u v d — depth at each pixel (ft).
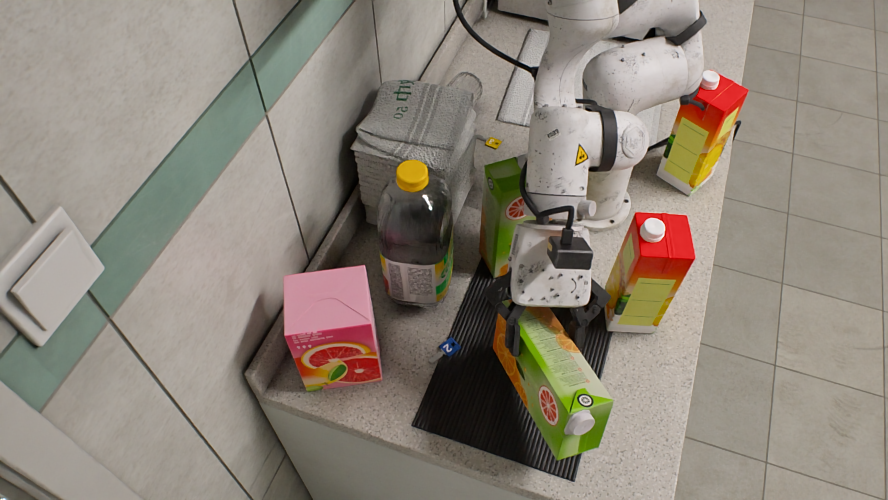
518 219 3.247
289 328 2.773
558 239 2.544
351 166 3.611
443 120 3.388
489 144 4.150
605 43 4.743
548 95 2.929
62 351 1.928
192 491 2.902
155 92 2.006
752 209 7.504
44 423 1.907
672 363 3.279
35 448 1.899
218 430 2.980
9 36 1.498
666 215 2.982
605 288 3.451
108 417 2.212
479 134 4.217
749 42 9.296
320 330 2.770
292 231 3.147
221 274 2.650
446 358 3.285
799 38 9.359
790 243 7.222
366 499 3.996
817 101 8.579
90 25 1.706
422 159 3.257
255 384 3.073
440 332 3.380
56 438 1.971
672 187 3.959
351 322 2.792
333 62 3.071
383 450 3.167
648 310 3.197
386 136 3.319
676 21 3.076
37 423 1.881
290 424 3.357
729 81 3.532
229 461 3.170
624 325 3.320
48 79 1.630
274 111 2.695
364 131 3.340
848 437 5.939
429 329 3.390
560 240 2.518
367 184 3.506
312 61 2.880
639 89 3.048
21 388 1.816
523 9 4.842
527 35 4.794
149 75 1.962
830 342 6.507
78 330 1.968
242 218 2.686
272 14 2.488
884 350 6.456
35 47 1.570
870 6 9.833
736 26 4.895
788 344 6.494
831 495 5.638
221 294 2.691
